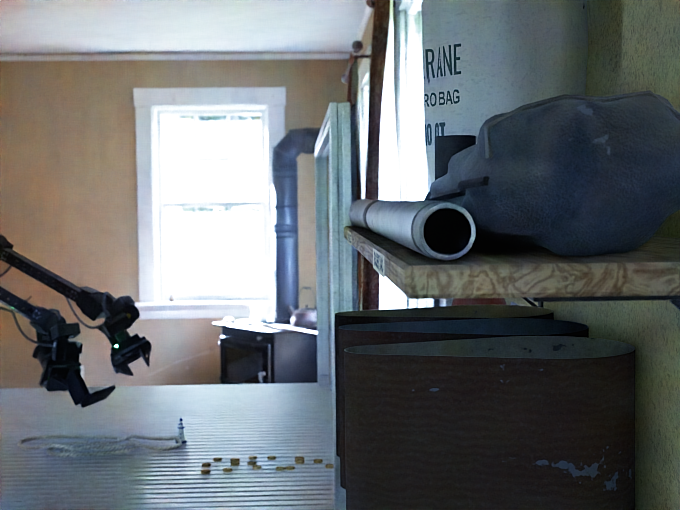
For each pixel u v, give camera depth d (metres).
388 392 1.101
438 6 1.248
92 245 7.378
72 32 6.405
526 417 1.068
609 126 0.702
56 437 2.910
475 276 0.636
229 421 3.119
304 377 6.633
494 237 0.785
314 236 7.432
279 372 6.512
